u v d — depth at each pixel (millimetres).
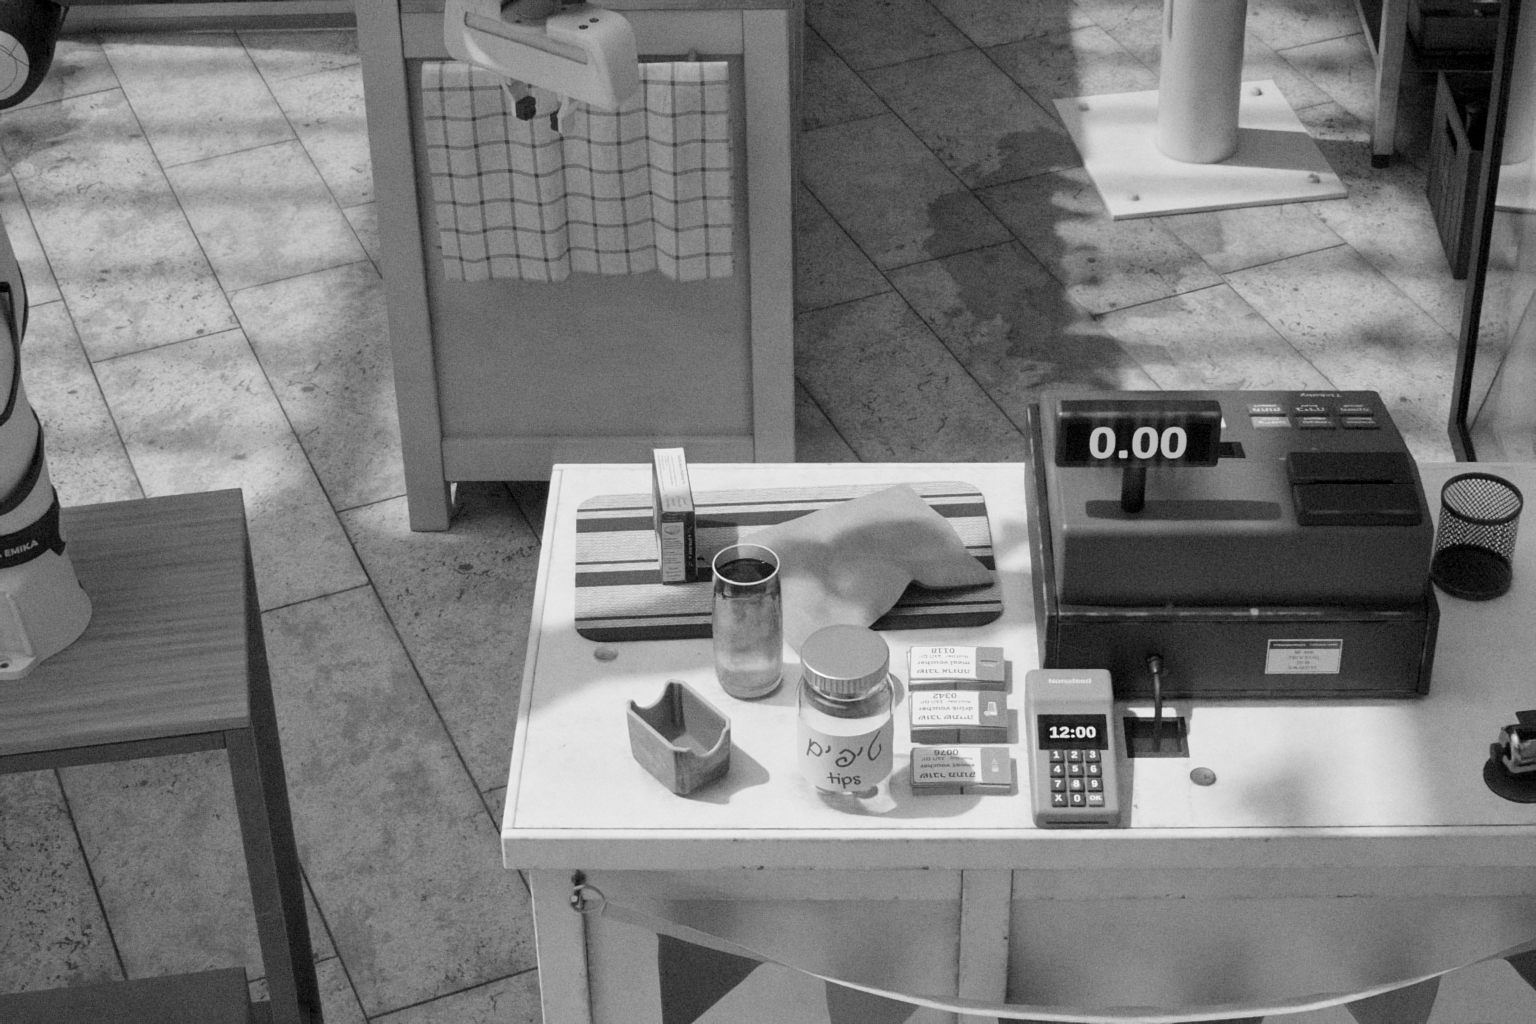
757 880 2670
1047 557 2759
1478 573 2845
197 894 3807
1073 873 2657
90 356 4873
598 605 2876
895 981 2760
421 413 4326
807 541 2942
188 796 3965
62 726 2727
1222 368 4781
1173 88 5249
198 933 3747
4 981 3679
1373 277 5006
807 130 5463
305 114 5552
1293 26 5788
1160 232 5138
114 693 2766
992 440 4623
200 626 2848
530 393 4325
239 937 3741
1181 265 5046
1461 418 4340
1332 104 5519
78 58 5772
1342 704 2739
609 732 2727
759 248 4151
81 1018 3278
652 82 3930
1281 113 5465
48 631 2803
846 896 2679
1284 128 5417
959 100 5547
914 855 2616
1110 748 2644
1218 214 5187
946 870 2658
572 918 2697
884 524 2958
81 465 4613
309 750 4041
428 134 3991
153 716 2737
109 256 5139
